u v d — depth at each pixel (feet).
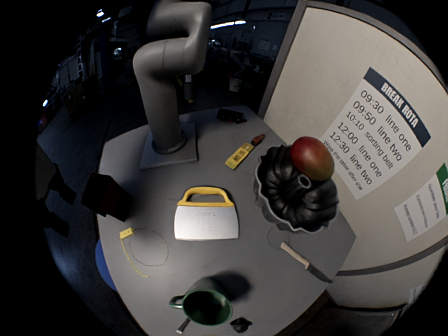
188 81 5.358
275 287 0.668
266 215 0.859
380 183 0.889
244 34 12.078
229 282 0.648
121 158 0.949
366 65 0.575
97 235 1.427
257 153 1.461
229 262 0.746
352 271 1.233
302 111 1.552
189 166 1.144
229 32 13.990
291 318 0.463
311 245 0.938
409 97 0.307
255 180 0.932
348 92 0.922
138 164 0.988
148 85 0.564
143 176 0.940
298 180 0.947
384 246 0.782
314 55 1.002
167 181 0.993
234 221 0.928
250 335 0.333
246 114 1.942
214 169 1.196
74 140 2.253
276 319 0.462
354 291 1.108
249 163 1.343
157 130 0.895
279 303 0.572
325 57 0.910
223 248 0.803
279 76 1.582
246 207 1.048
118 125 3.977
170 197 0.921
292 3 4.480
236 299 0.566
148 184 0.916
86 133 2.928
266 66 12.513
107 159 0.867
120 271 0.378
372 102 0.732
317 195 1.214
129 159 0.980
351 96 0.913
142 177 0.931
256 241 0.889
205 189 0.983
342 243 0.983
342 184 1.373
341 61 0.788
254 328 0.391
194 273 0.629
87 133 2.964
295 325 1.344
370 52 0.436
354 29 0.379
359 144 1.040
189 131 1.359
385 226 0.819
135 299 0.282
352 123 1.034
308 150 0.918
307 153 0.920
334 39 0.668
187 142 1.254
